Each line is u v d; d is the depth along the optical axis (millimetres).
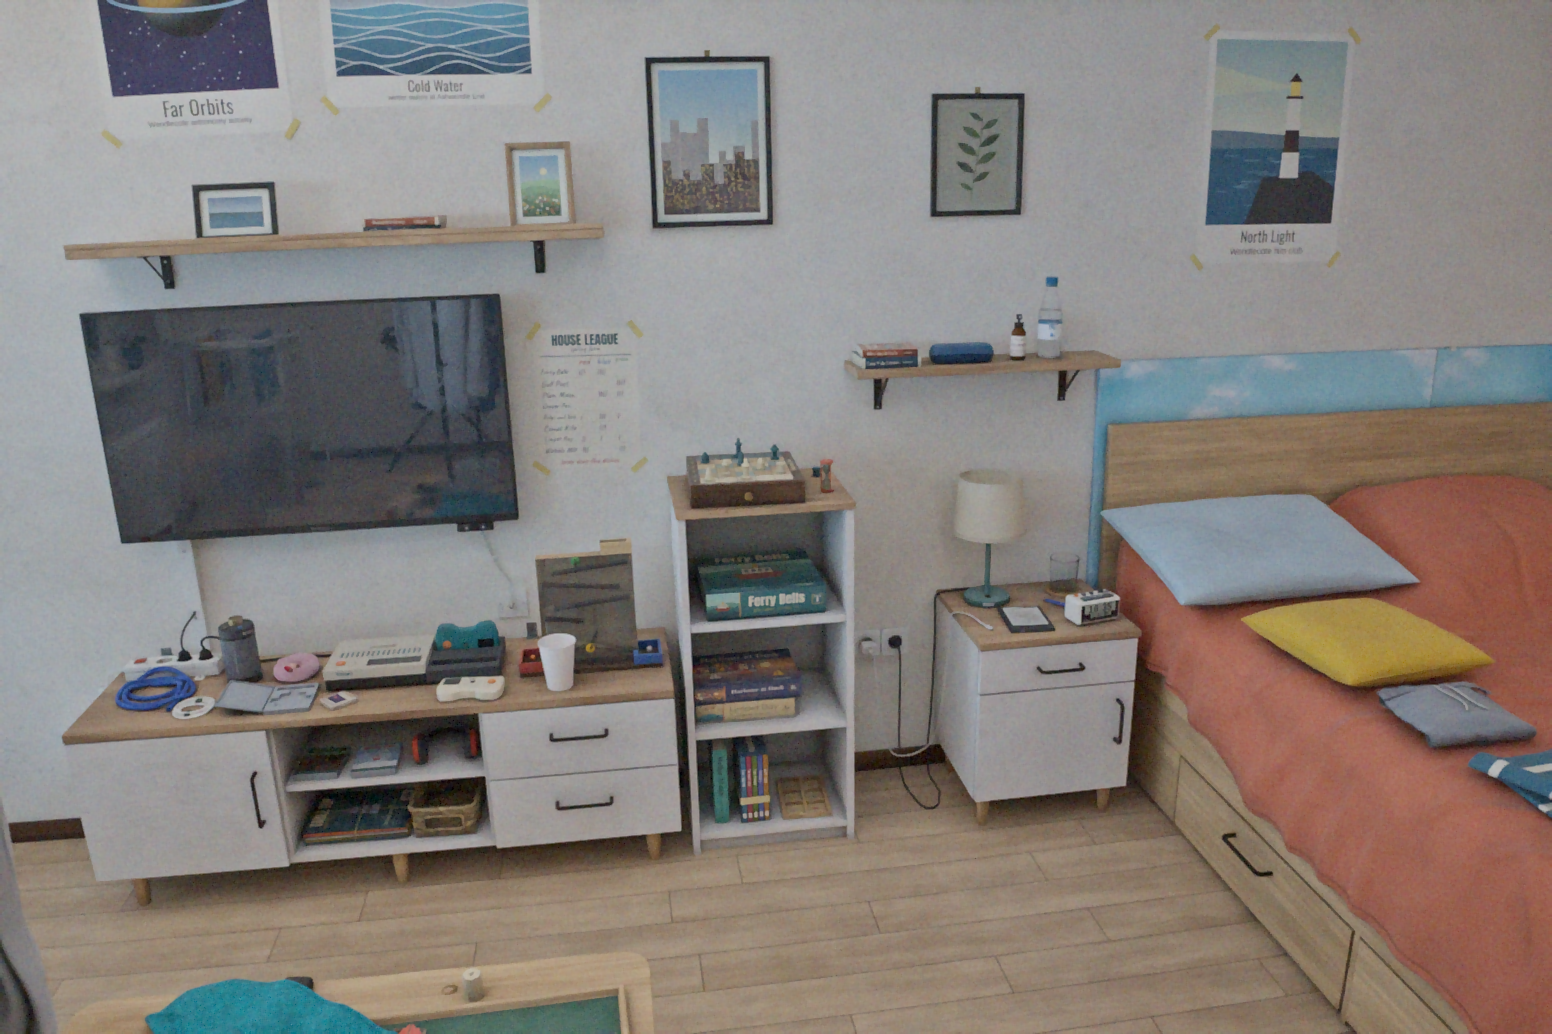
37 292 2647
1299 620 2514
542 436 2929
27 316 2659
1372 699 2351
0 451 2734
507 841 2779
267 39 2573
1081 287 3034
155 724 2588
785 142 2815
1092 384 3116
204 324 2643
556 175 2655
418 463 2811
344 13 2583
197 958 2553
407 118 2669
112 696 2734
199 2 2528
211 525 2775
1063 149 2923
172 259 2675
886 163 2867
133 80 2553
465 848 2980
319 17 2578
